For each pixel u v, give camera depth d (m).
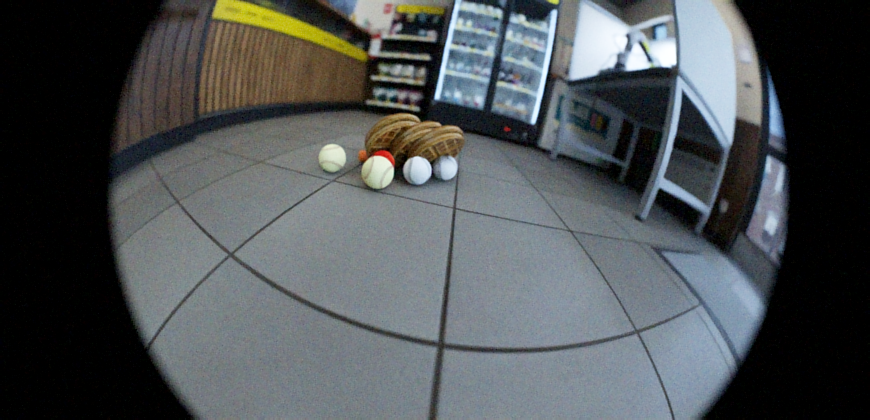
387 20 2.175
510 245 0.346
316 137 0.800
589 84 1.116
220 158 0.384
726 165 0.519
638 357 0.122
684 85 0.381
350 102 2.374
